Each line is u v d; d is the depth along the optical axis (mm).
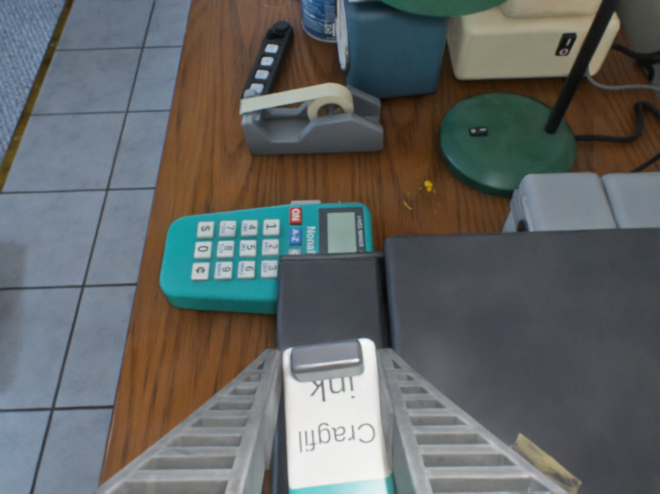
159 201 594
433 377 312
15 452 1170
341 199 592
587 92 674
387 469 145
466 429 119
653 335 324
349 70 633
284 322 351
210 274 505
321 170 614
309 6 701
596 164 613
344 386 156
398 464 120
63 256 1432
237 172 614
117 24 1950
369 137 607
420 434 117
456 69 667
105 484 98
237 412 126
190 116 662
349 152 627
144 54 1861
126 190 1547
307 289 364
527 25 616
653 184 459
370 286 365
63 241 1457
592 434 294
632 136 622
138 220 1491
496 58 647
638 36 772
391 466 131
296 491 143
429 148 629
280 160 622
